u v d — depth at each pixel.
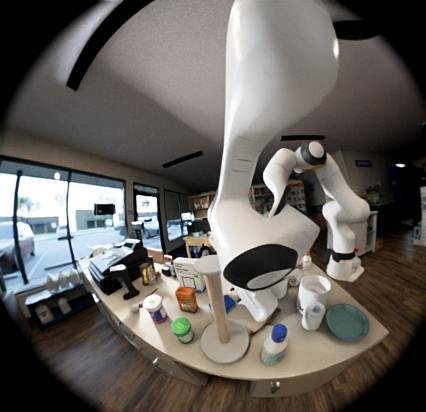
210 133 1.592
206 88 0.759
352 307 0.102
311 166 0.306
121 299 0.293
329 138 1.412
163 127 1.233
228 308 0.294
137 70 0.349
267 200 3.156
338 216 0.299
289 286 0.357
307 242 0.114
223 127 1.470
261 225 0.118
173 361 0.155
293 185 3.102
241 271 0.092
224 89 0.789
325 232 2.701
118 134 1.010
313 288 0.239
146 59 0.286
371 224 0.867
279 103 0.053
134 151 1.554
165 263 0.766
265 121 0.078
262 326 0.203
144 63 0.314
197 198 2.473
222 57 0.418
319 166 0.294
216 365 0.102
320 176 0.329
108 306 0.221
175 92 0.736
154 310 0.229
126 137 1.143
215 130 1.528
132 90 0.522
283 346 0.090
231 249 0.106
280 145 2.015
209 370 0.088
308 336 0.116
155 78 0.503
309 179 3.771
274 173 0.355
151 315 0.224
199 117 1.198
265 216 3.420
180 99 0.846
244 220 0.129
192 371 0.177
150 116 0.960
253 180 5.122
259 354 0.118
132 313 0.237
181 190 4.392
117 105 0.594
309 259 0.422
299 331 0.145
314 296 0.182
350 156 1.605
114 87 0.385
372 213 0.779
